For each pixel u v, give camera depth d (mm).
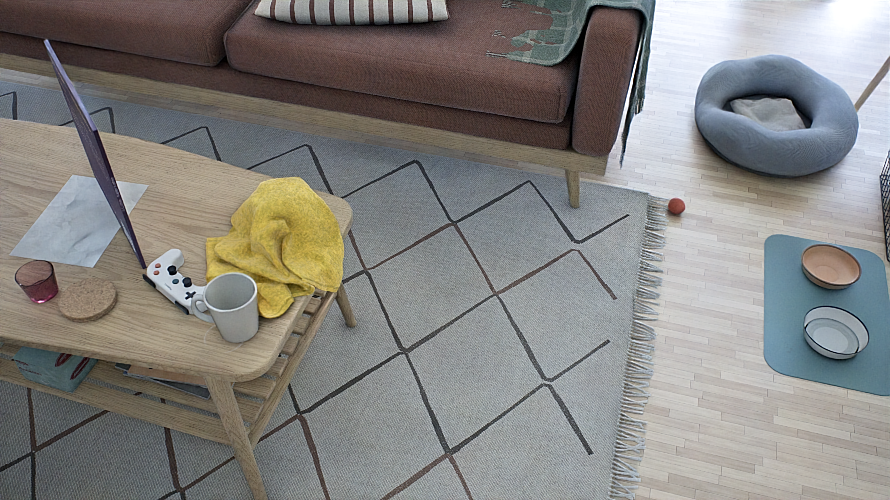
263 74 2149
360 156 2414
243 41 2094
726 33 2938
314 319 1779
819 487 1678
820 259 2118
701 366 1892
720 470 1704
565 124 2058
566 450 1726
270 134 2485
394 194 2296
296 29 2114
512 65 2005
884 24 2993
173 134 2481
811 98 2479
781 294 2048
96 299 1442
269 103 2255
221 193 1666
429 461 1705
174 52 2168
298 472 1684
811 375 1873
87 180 1690
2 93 2624
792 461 1720
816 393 1842
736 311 2011
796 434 1766
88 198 1651
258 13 2082
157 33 2141
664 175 2376
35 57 2366
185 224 1601
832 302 2031
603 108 1943
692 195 2315
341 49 2056
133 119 2532
